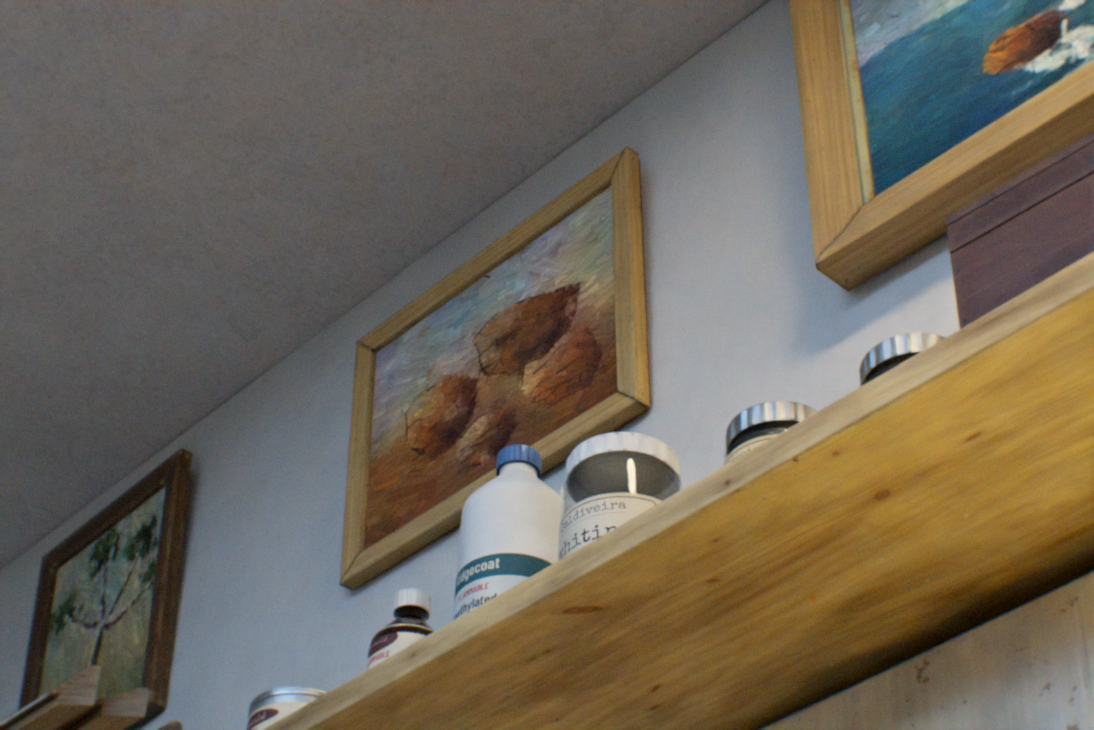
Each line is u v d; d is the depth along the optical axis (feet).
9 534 8.445
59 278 7.201
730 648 4.328
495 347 6.227
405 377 6.556
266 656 6.498
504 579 4.867
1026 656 3.950
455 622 4.399
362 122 6.578
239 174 6.772
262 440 7.299
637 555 4.068
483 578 4.886
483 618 4.325
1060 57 4.818
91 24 6.277
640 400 5.526
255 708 5.258
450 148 6.660
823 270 5.064
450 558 5.954
